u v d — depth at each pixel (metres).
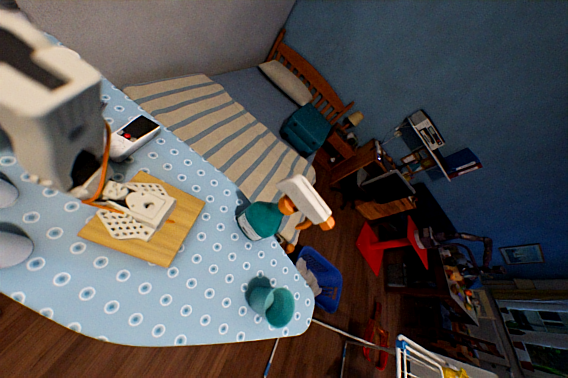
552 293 2.069
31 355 0.492
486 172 1.719
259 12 1.135
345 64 1.621
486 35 1.053
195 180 0.343
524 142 1.371
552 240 1.851
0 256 0.136
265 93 1.506
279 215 0.254
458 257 2.552
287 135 1.278
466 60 1.204
